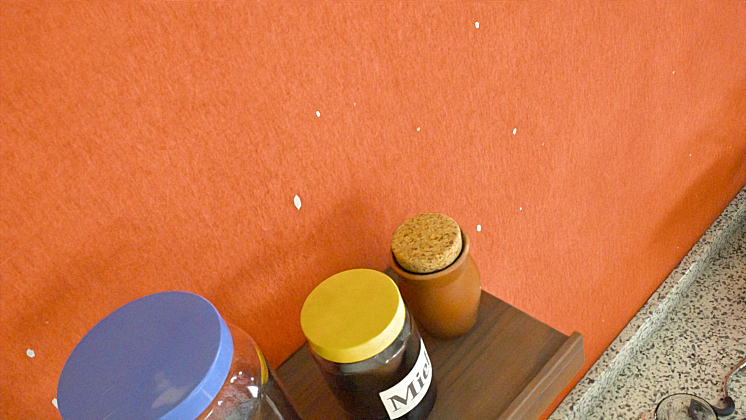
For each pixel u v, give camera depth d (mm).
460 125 642
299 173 531
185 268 491
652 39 831
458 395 527
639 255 1046
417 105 593
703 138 1051
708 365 1087
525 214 778
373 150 576
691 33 896
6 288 409
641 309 1126
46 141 394
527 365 530
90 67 396
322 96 519
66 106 394
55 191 408
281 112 498
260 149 497
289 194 531
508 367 533
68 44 383
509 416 491
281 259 550
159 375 357
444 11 574
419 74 581
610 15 749
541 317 898
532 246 815
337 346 444
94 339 388
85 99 400
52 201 409
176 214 470
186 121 449
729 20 961
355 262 612
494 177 710
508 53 652
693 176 1079
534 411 514
